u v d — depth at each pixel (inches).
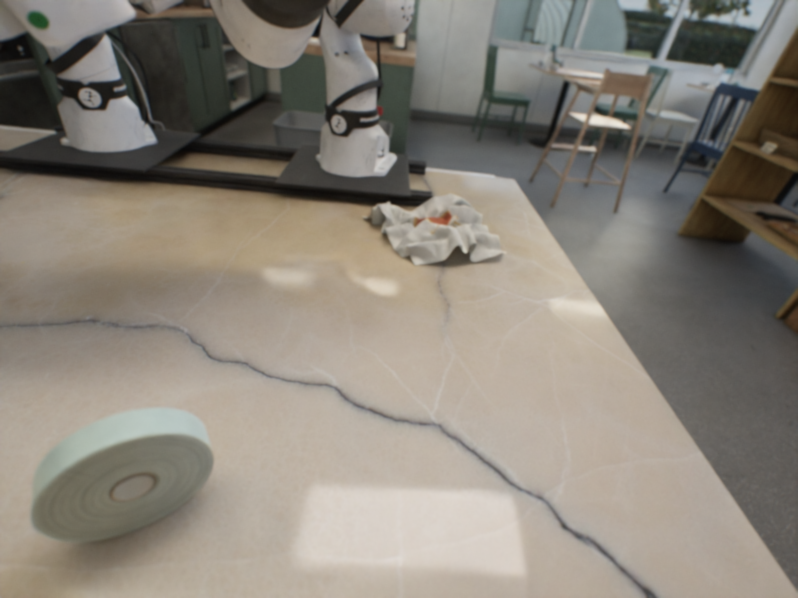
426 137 161.10
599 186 132.56
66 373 16.77
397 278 25.36
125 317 19.88
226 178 33.19
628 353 21.71
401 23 28.51
